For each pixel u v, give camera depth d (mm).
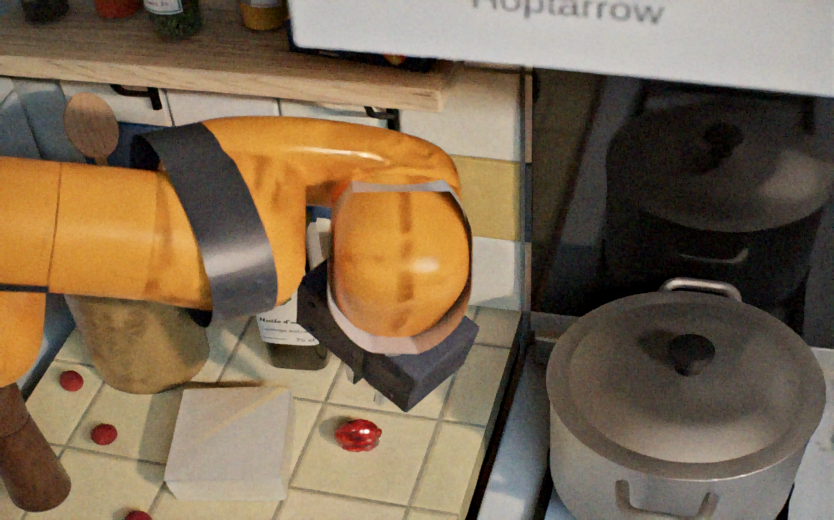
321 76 890
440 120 1066
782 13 395
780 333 1013
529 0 417
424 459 1103
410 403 818
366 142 699
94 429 1125
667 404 947
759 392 952
